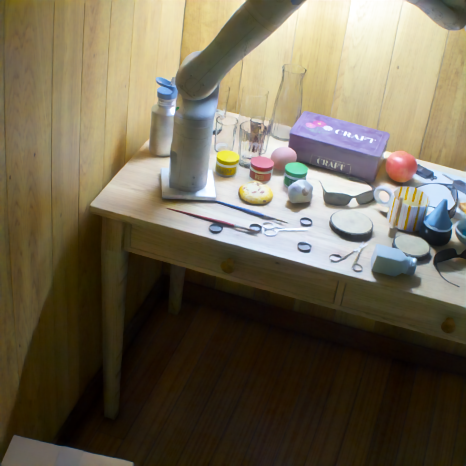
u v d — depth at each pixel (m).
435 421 2.504
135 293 2.606
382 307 1.894
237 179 2.108
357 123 2.346
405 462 2.355
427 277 1.855
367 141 2.186
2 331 1.721
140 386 2.502
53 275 1.924
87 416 2.374
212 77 1.819
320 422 2.460
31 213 1.719
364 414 2.504
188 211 1.965
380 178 2.196
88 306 2.213
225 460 2.299
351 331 2.721
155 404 2.448
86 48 1.755
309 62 2.292
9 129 1.523
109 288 2.096
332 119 2.269
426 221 1.953
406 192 2.039
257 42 1.772
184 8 2.323
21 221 1.682
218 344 2.698
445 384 2.647
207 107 1.918
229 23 1.764
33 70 1.548
